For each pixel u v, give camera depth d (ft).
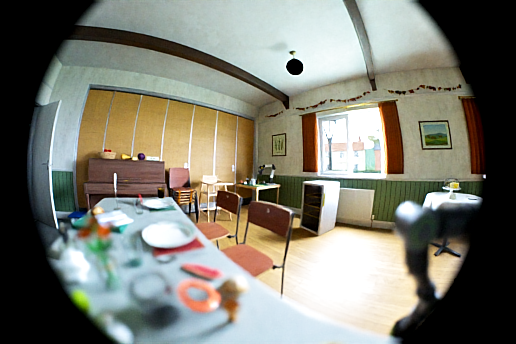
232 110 11.681
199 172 9.876
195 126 9.590
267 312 0.664
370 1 1.593
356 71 6.104
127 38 2.820
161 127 7.829
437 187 3.153
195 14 3.207
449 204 1.551
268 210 3.186
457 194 1.692
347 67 6.024
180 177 8.159
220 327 0.497
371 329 0.869
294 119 10.765
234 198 4.333
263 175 13.099
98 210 1.490
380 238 4.574
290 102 11.035
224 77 8.478
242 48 5.729
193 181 9.533
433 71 2.506
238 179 12.362
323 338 0.354
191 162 9.445
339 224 7.365
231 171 11.860
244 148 12.837
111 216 1.514
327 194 6.403
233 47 5.621
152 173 6.472
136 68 5.508
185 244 1.577
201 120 9.902
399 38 2.416
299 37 4.670
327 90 8.531
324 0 2.363
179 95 8.389
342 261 3.798
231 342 0.384
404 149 4.895
